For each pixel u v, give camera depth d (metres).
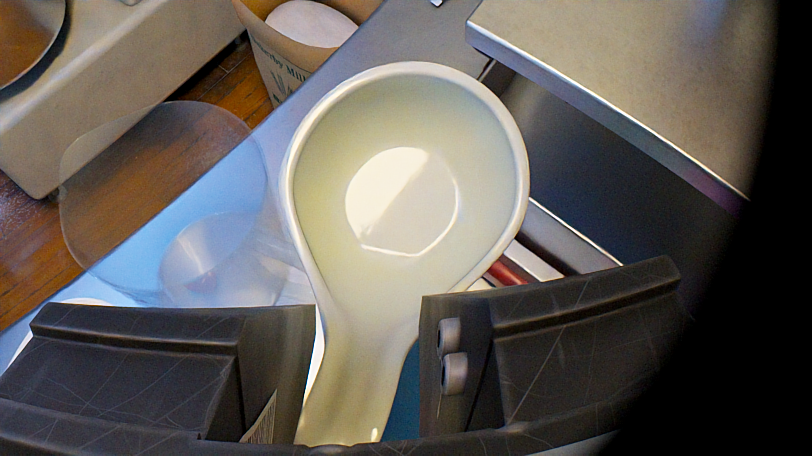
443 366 0.056
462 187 0.167
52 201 1.706
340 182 0.185
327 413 0.102
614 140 0.356
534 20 0.278
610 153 0.352
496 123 0.154
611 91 0.225
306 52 1.112
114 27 1.542
